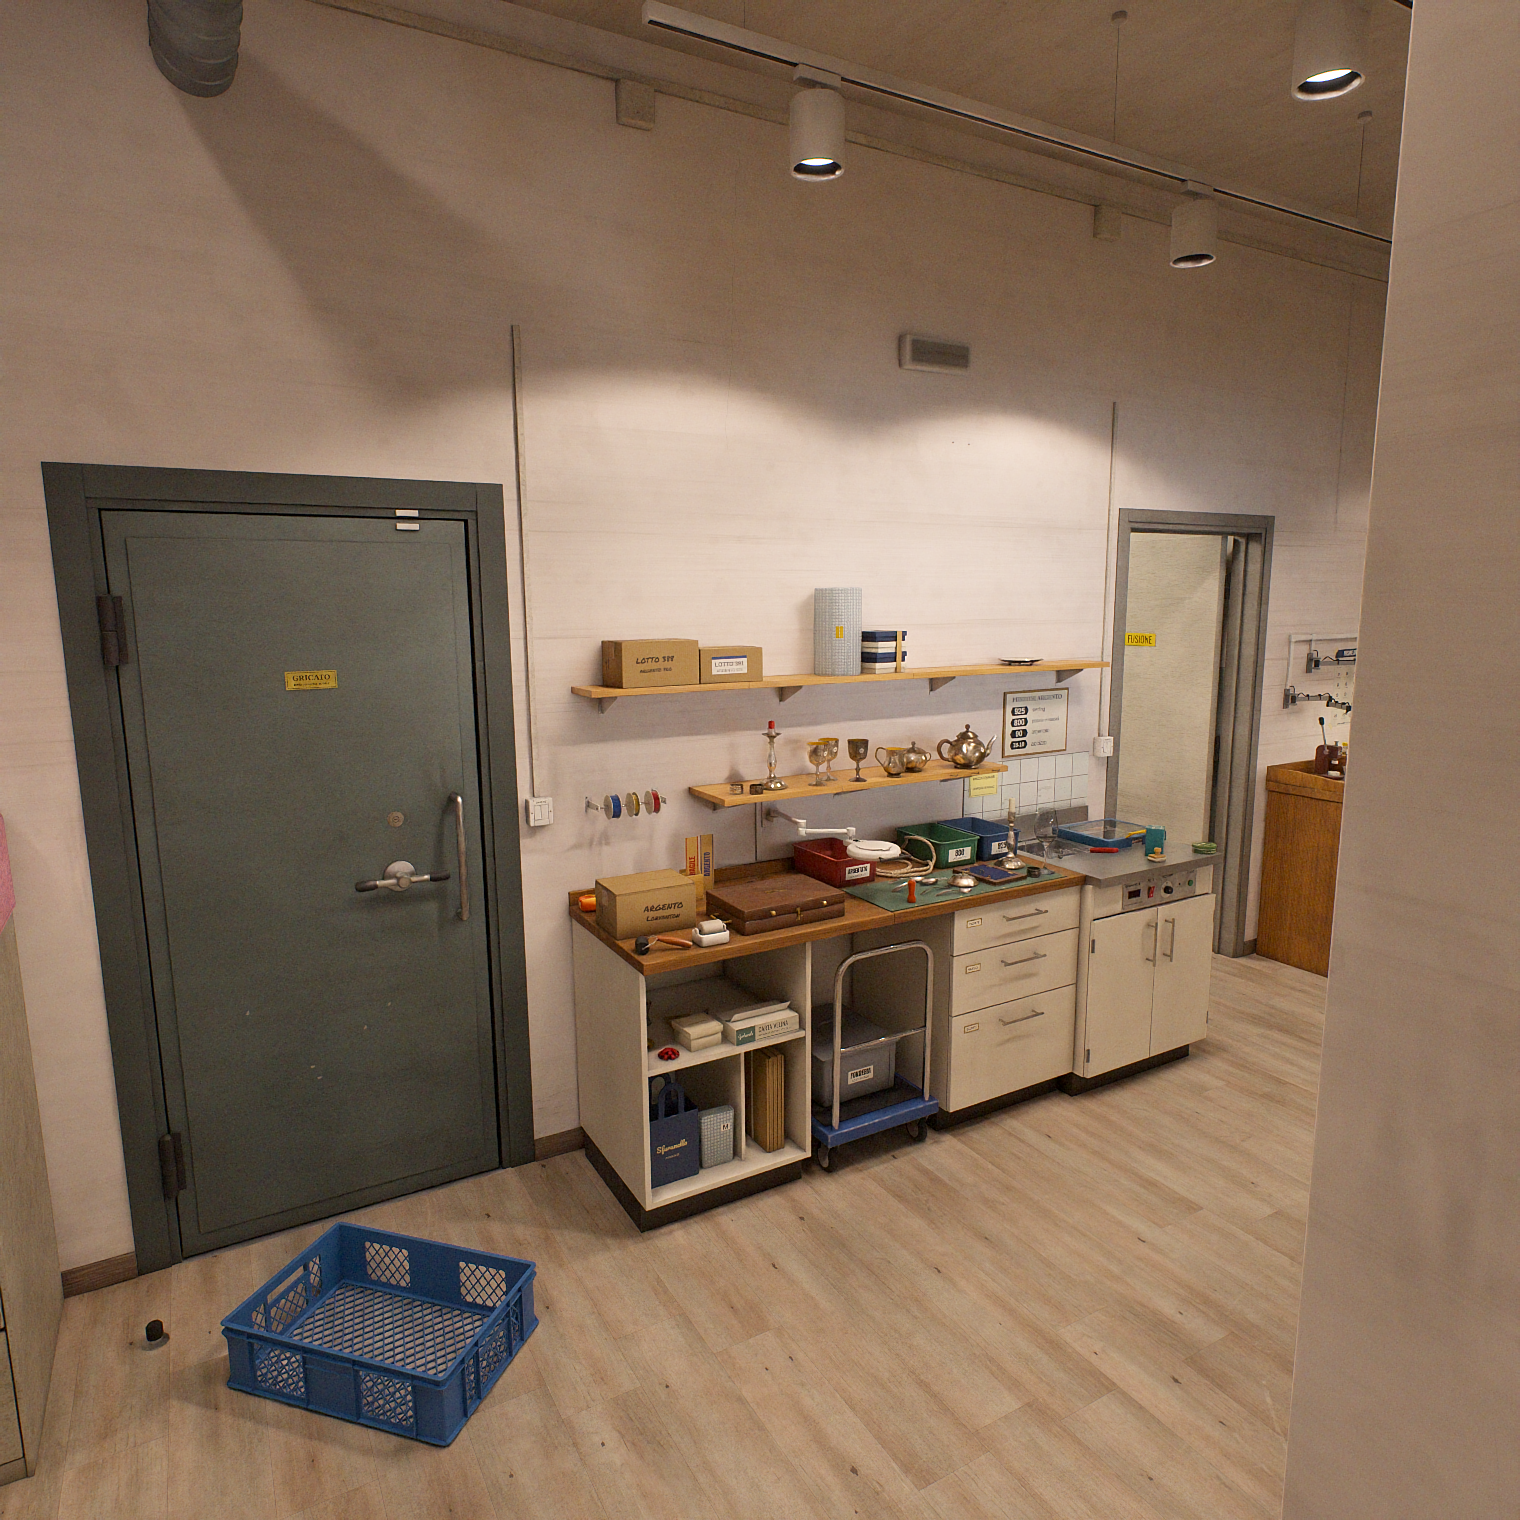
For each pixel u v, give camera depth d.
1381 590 0.996
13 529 2.380
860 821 3.753
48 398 2.380
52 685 2.459
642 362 3.093
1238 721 4.891
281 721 2.722
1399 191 0.950
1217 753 5.002
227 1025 2.758
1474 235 0.900
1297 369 4.665
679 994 3.319
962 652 3.889
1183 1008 3.808
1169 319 4.204
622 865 3.290
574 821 3.186
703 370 3.197
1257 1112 3.543
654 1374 2.370
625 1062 2.878
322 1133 2.925
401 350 2.748
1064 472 4.027
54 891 2.519
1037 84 3.230
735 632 3.382
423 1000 3.020
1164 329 4.198
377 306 2.704
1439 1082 0.989
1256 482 4.628
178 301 2.481
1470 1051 0.961
